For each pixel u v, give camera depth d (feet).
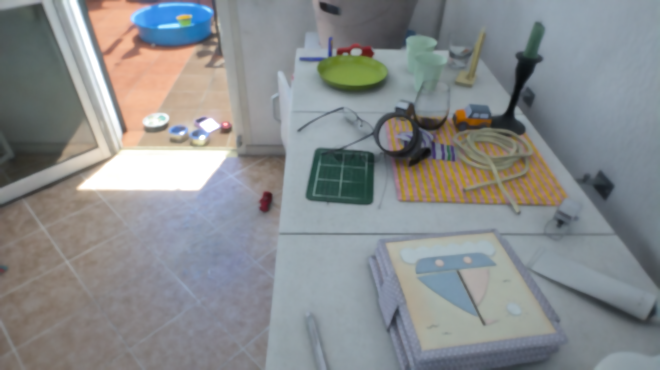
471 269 1.961
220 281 6.254
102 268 6.390
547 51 3.860
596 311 2.011
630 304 1.938
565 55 3.582
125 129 9.316
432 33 7.256
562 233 2.420
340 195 2.622
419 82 3.701
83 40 7.310
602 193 3.103
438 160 2.934
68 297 5.972
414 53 3.931
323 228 2.404
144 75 11.678
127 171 8.276
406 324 1.732
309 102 3.579
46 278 6.220
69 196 7.657
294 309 1.980
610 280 2.034
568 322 1.960
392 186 2.717
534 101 4.084
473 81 3.915
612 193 3.008
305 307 1.990
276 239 6.947
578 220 2.365
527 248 2.321
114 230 7.018
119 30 14.388
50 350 5.348
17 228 7.000
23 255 6.551
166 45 13.297
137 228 7.067
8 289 6.053
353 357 1.800
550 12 3.814
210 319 5.751
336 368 1.761
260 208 7.394
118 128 9.013
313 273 2.149
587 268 2.151
